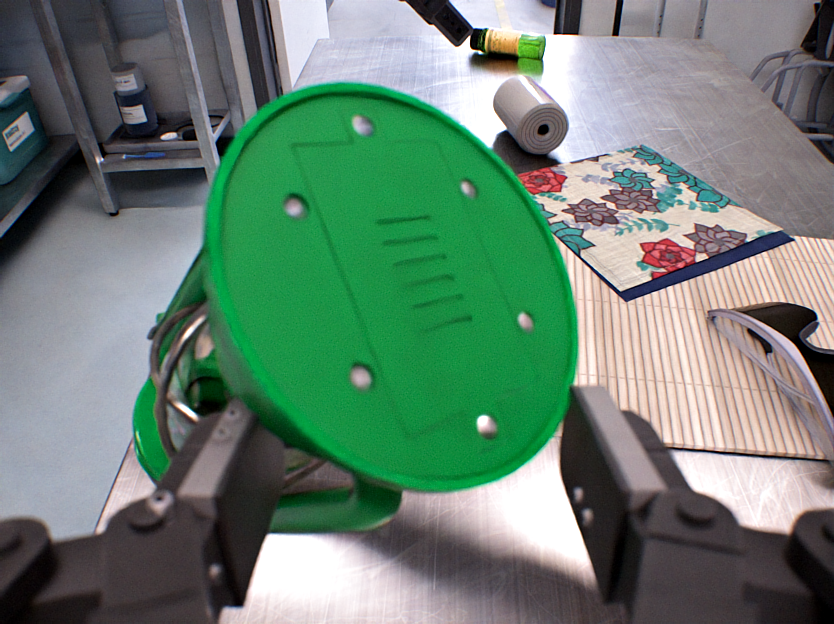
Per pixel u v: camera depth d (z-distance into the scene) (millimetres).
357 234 103
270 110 100
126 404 1435
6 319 1679
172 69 2131
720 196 545
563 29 2001
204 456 95
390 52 850
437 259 112
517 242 127
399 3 3894
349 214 103
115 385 1481
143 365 1530
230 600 93
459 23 492
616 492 89
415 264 109
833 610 67
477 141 129
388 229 107
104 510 328
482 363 109
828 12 1718
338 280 98
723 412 360
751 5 1914
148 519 77
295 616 284
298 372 88
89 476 1283
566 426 121
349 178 106
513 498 329
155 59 2105
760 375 381
